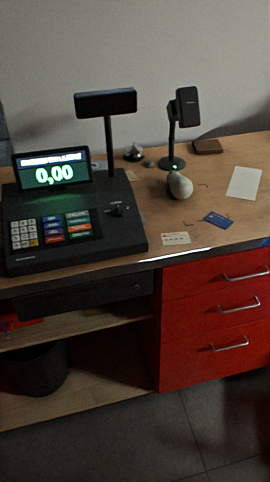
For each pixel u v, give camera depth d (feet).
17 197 3.750
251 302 4.394
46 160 3.661
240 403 5.511
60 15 4.436
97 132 5.470
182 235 3.789
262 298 4.400
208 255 3.705
